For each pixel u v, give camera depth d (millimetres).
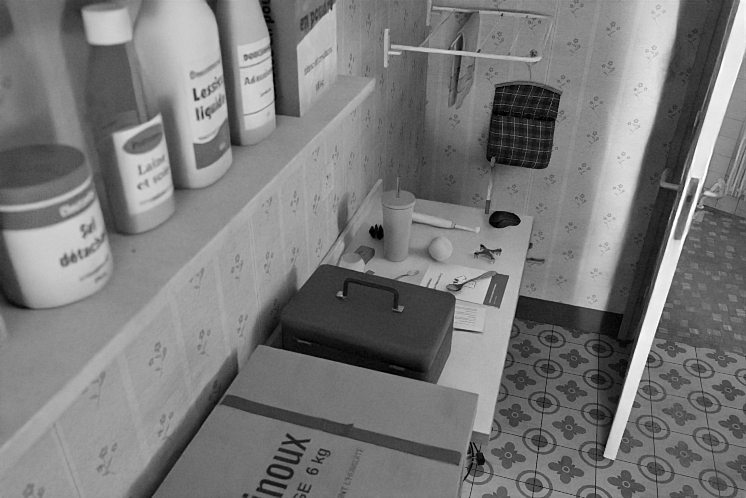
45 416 482
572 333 2881
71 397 507
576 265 2740
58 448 807
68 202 543
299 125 956
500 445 2342
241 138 877
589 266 2724
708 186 3869
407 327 1276
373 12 1731
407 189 2529
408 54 2176
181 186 773
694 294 3143
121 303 587
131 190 657
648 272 2657
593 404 2519
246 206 746
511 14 2246
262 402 1116
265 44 851
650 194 2489
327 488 970
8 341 541
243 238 1208
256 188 783
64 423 810
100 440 888
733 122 3639
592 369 2686
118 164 640
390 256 1745
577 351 2780
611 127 2404
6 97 642
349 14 1554
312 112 1002
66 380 503
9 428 462
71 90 725
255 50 831
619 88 2326
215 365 1187
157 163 674
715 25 2129
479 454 2261
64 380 503
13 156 567
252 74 840
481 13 2275
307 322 1287
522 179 2615
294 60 938
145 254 656
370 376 1173
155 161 670
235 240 1178
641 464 2279
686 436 2389
